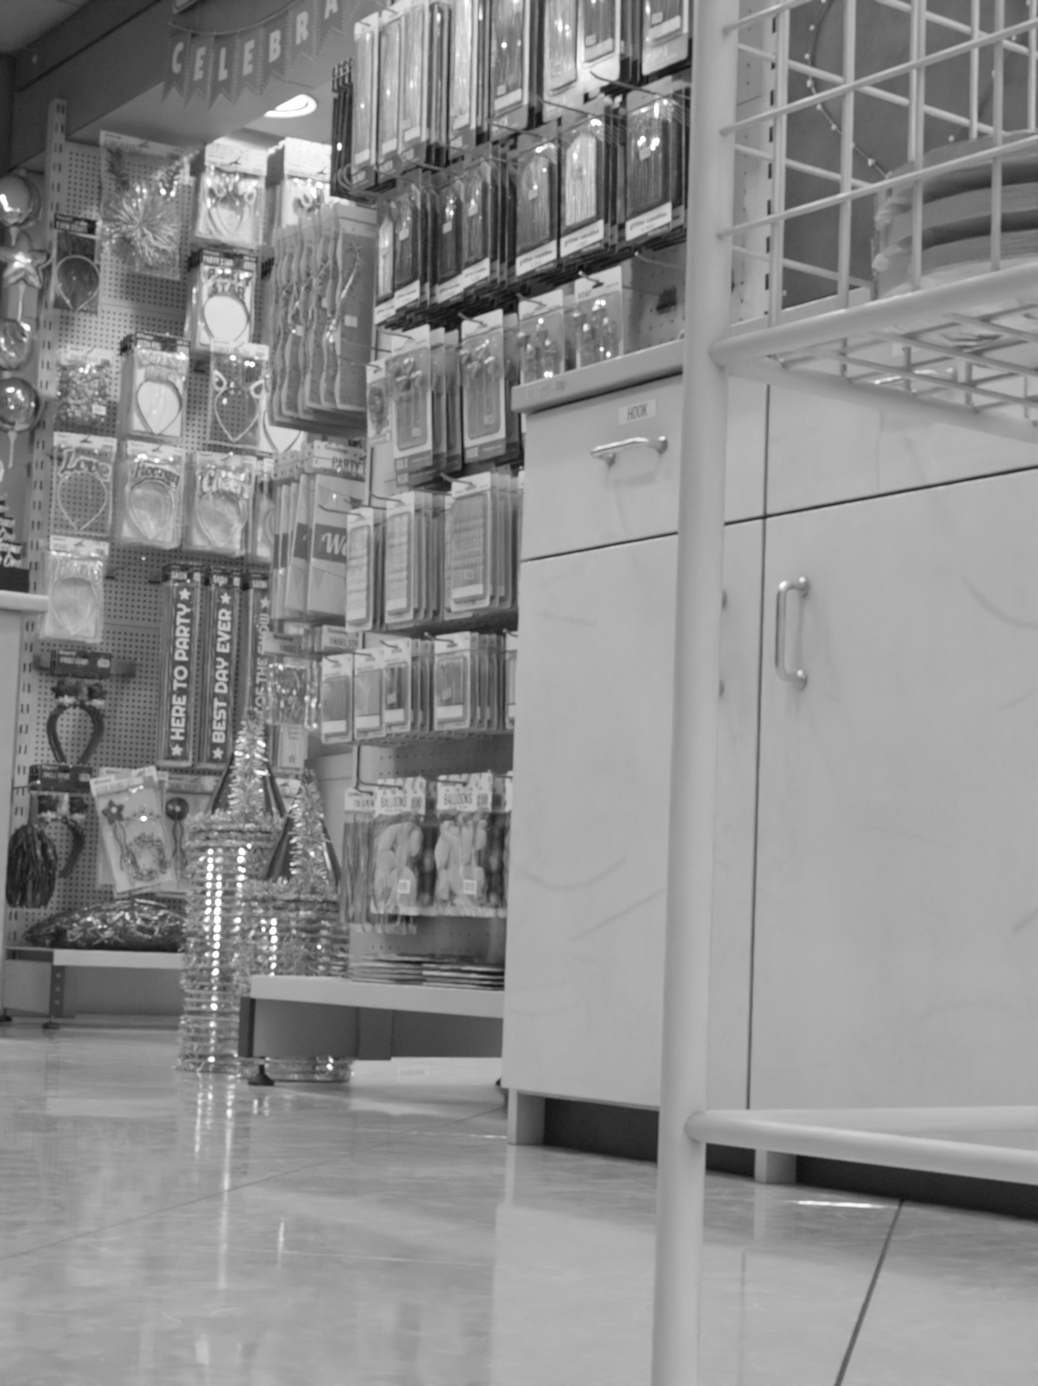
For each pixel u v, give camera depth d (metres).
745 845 2.601
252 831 4.242
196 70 5.590
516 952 2.930
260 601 6.148
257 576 6.152
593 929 2.808
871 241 3.097
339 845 6.141
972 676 2.348
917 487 2.437
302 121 7.017
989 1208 2.351
